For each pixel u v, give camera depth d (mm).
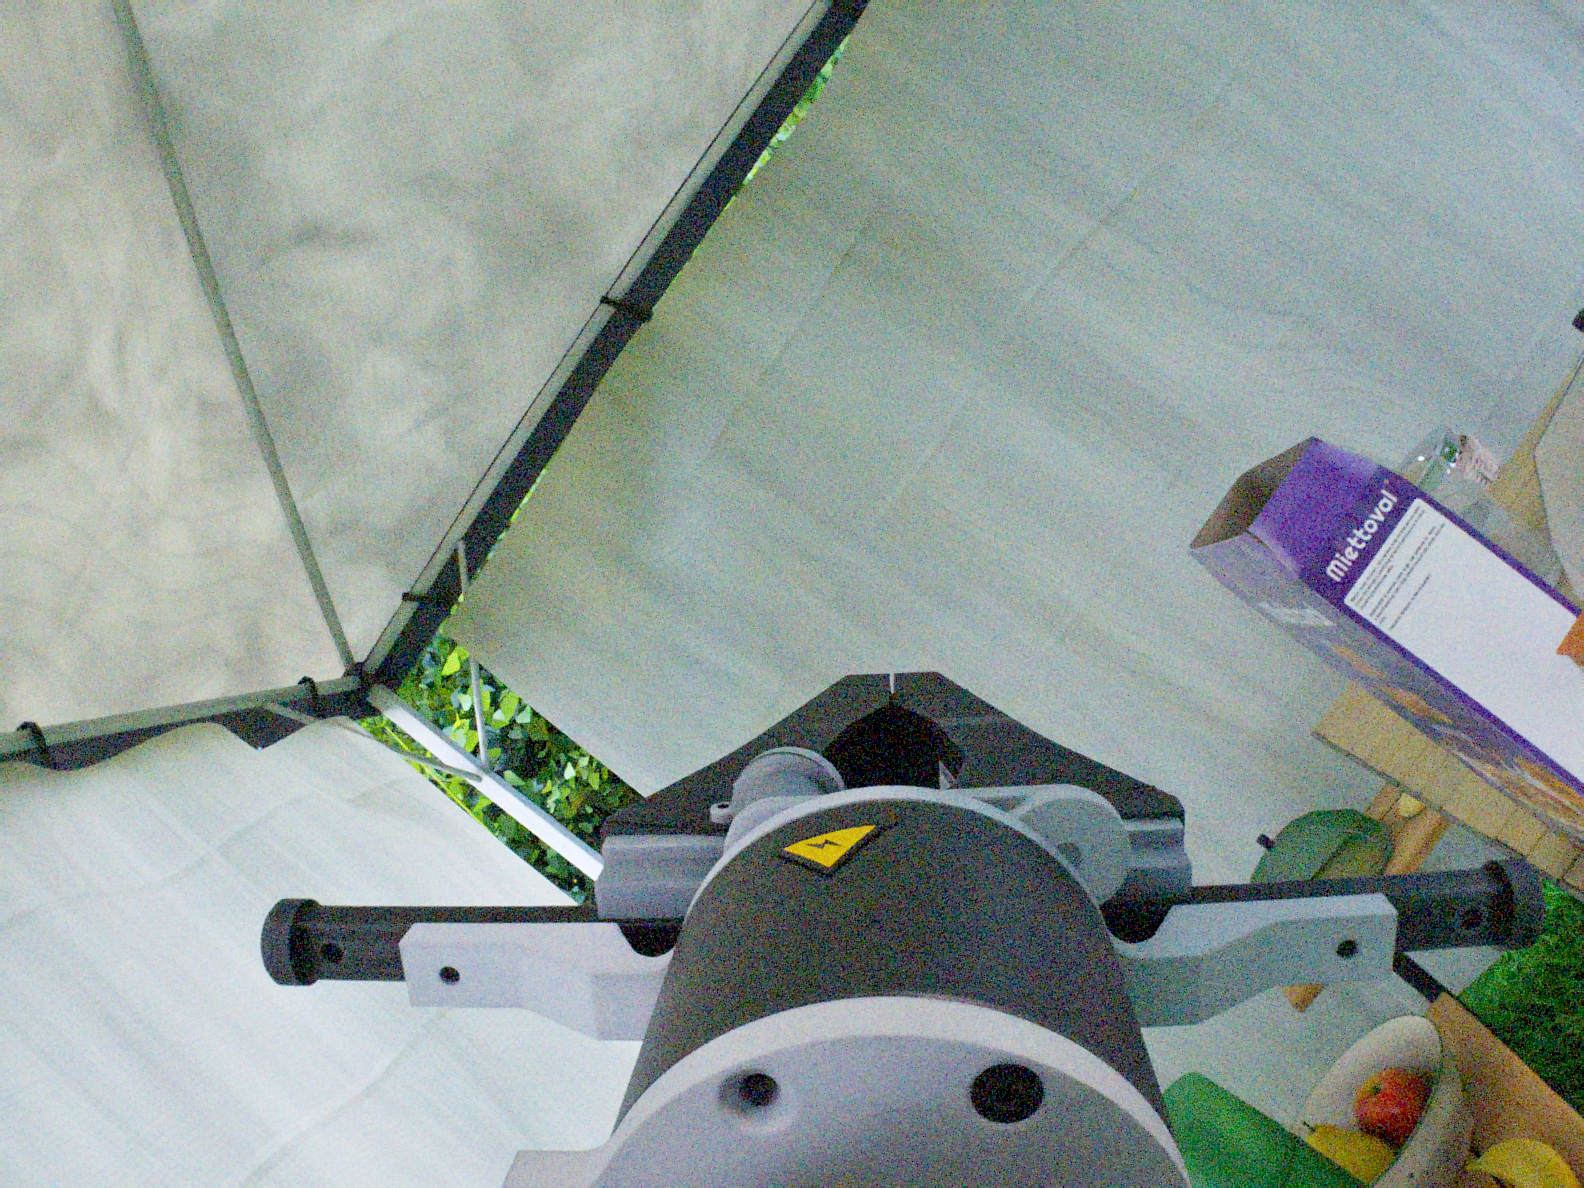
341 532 2049
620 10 1836
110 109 1417
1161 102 1917
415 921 171
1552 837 710
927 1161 100
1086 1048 104
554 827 2127
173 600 1710
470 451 2134
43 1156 880
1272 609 652
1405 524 517
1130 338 1945
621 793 3590
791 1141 100
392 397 1970
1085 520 1987
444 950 164
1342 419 1909
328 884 1475
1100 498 1974
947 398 2011
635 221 2089
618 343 2136
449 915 173
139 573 1627
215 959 1282
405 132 1729
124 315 1516
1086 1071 100
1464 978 1875
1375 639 522
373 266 1819
